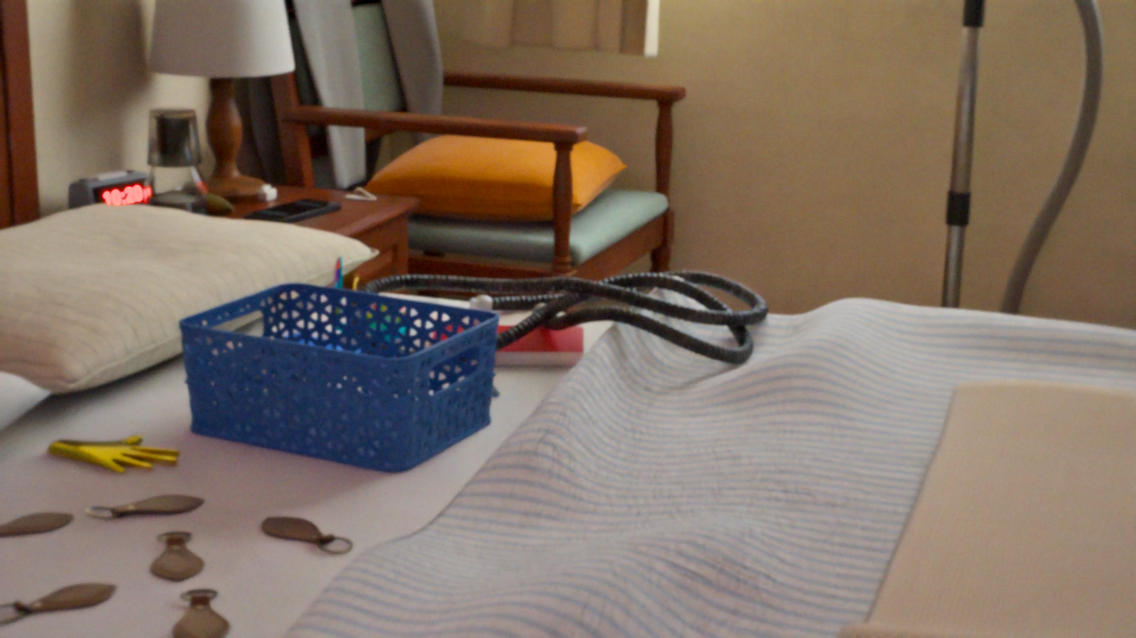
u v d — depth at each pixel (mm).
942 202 3525
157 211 2337
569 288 2110
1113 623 1293
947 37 3445
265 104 3204
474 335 1781
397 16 3461
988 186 3488
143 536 1543
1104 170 3411
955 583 1361
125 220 2276
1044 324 2060
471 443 1793
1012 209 3484
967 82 3132
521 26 3560
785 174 3613
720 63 3601
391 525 1577
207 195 2785
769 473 1640
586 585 1275
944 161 3504
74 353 1826
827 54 3527
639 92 3475
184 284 2026
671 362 2047
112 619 1381
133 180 2728
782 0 3530
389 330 1901
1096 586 1358
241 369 1885
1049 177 3447
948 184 3512
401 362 1671
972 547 1430
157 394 1930
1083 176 3426
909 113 3503
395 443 1698
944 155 3501
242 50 2776
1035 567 1389
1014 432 1694
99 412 1867
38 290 1938
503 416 1878
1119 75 3360
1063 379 1946
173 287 2008
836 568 1432
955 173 3179
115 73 2844
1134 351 1998
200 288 2036
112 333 1875
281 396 1740
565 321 2064
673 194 3699
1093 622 1294
